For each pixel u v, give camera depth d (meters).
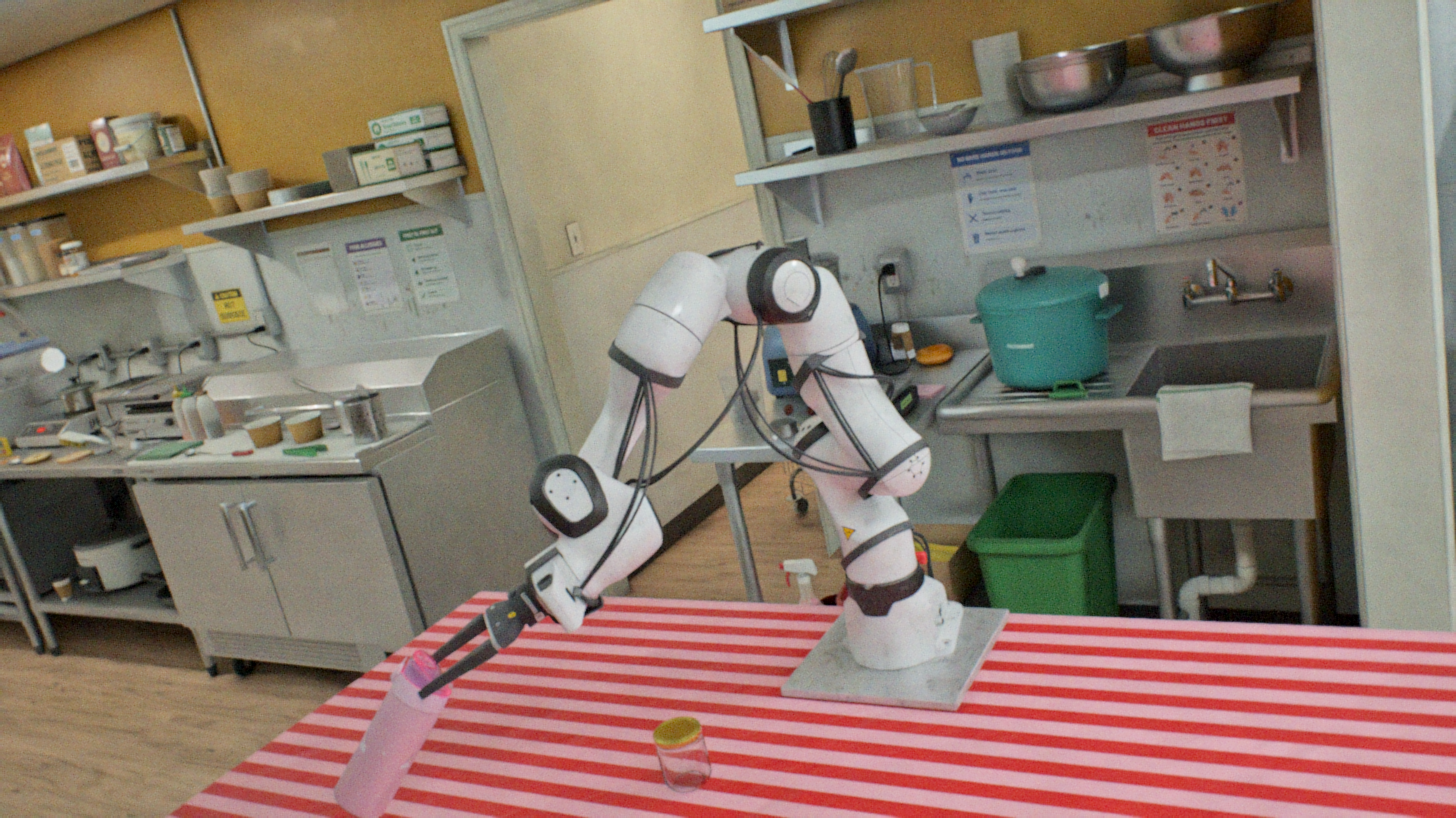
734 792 1.608
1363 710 1.486
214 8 4.296
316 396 3.994
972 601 3.218
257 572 3.946
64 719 4.384
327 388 3.968
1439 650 1.575
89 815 3.626
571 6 3.548
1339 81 1.812
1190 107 2.507
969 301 3.238
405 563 3.643
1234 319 2.872
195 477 4.048
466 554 3.849
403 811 1.742
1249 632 1.718
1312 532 2.498
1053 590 2.789
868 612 1.799
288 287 4.608
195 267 4.851
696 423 4.960
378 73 4.014
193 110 4.537
